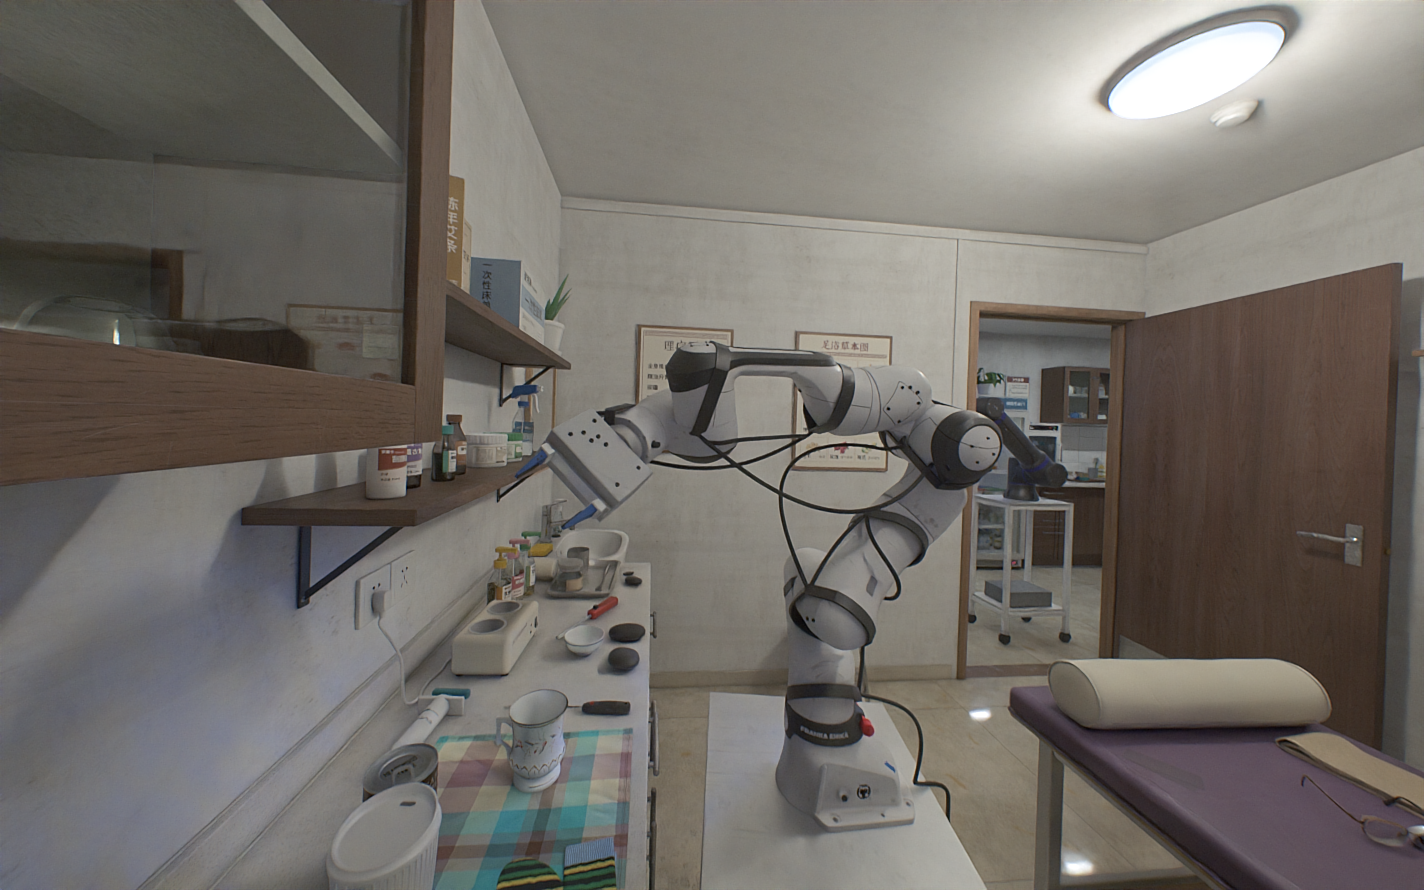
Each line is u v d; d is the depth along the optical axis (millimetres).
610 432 611
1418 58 1263
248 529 546
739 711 949
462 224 744
